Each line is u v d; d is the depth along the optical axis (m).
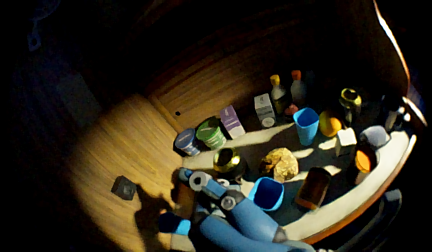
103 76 0.327
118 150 0.308
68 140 0.166
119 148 0.314
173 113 0.579
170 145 0.550
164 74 0.460
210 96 0.533
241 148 0.462
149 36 0.599
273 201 0.264
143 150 0.401
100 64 0.320
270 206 0.258
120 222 0.196
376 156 0.104
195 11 0.584
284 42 0.402
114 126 0.325
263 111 0.414
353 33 0.224
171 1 0.307
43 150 0.086
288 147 0.359
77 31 0.204
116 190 0.213
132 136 0.380
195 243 0.114
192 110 0.571
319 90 0.435
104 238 0.126
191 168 0.513
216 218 0.125
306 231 0.159
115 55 0.401
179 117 0.592
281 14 0.321
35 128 0.073
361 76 0.274
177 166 0.528
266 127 0.457
